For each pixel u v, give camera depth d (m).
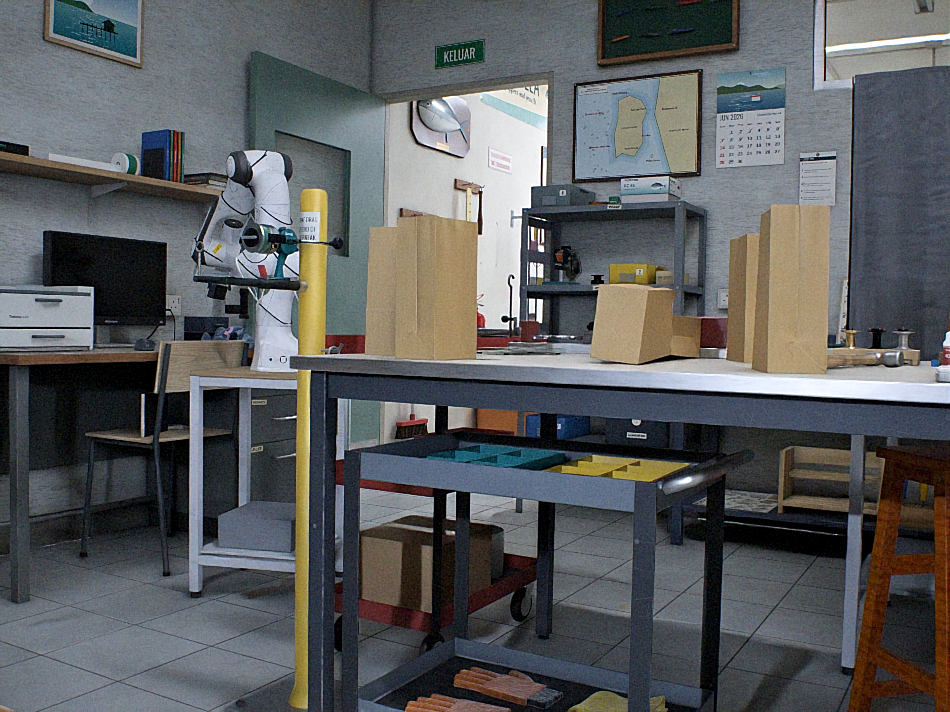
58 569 3.102
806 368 1.345
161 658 2.312
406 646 2.453
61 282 3.264
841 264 3.865
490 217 6.283
